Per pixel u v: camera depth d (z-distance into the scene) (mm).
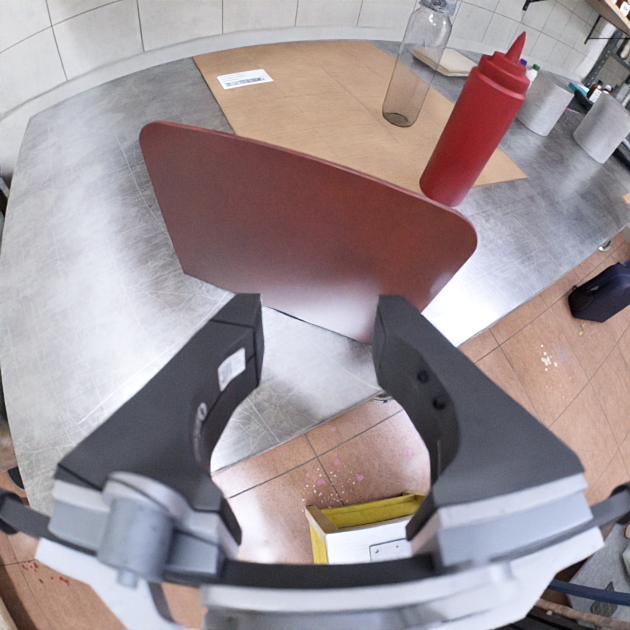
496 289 311
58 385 214
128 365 232
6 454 296
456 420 75
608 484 1099
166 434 68
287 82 420
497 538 51
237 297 115
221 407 95
